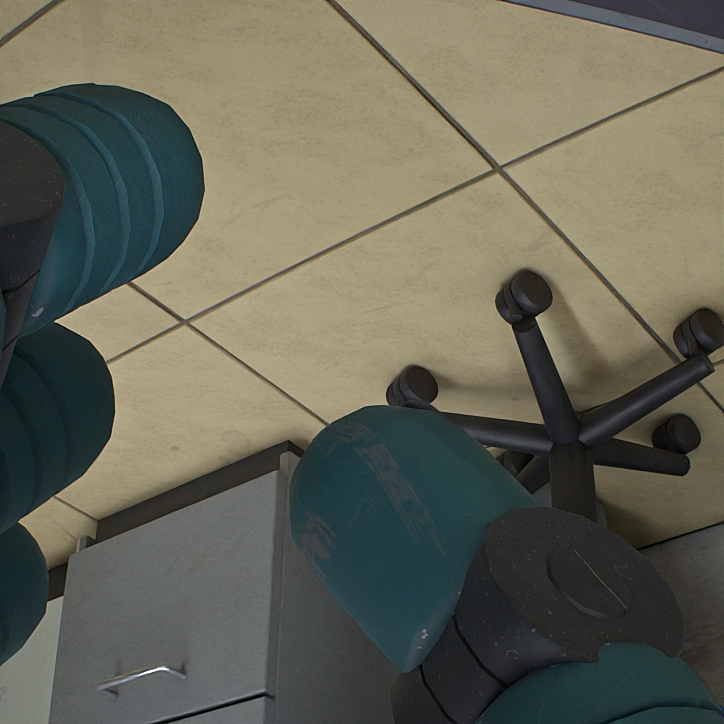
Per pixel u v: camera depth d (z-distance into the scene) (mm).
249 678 1552
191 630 1648
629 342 1560
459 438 199
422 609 184
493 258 1436
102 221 146
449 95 1233
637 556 194
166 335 1554
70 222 140
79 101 154
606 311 1512
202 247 1421
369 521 189
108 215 146
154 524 1782
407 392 1581
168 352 1581
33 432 169
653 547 1976
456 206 1367
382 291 1486
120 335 1552
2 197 128
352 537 190
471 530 185
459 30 1163
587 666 170
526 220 1383
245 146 1291
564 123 1262
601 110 1245
